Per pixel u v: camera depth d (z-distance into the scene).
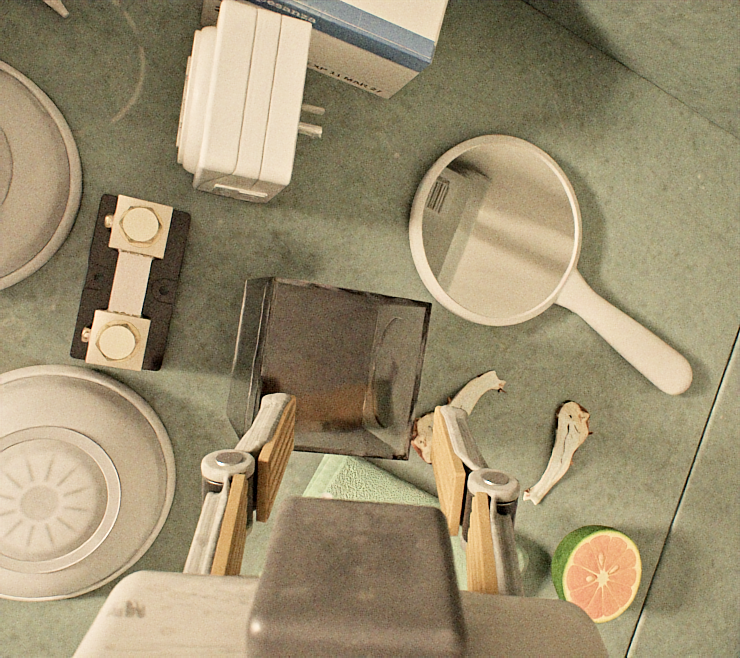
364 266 0.383
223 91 0.283
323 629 0.092
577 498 0.436
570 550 0.402
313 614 0.093
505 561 0.183
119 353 0.303
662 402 0.454
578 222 0.413
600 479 0.441
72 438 0.309
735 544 0.480
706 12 0.356
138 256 0.316
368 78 0.360
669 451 0.458
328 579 0.101
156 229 0.305
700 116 0.453
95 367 0.341
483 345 0.410
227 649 0.113
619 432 0.444
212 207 0.356
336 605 0.095
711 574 0.474
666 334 0.453
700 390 0.464
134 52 0.340
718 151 0.460
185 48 0.348
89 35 0.333
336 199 0.377
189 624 0.118
